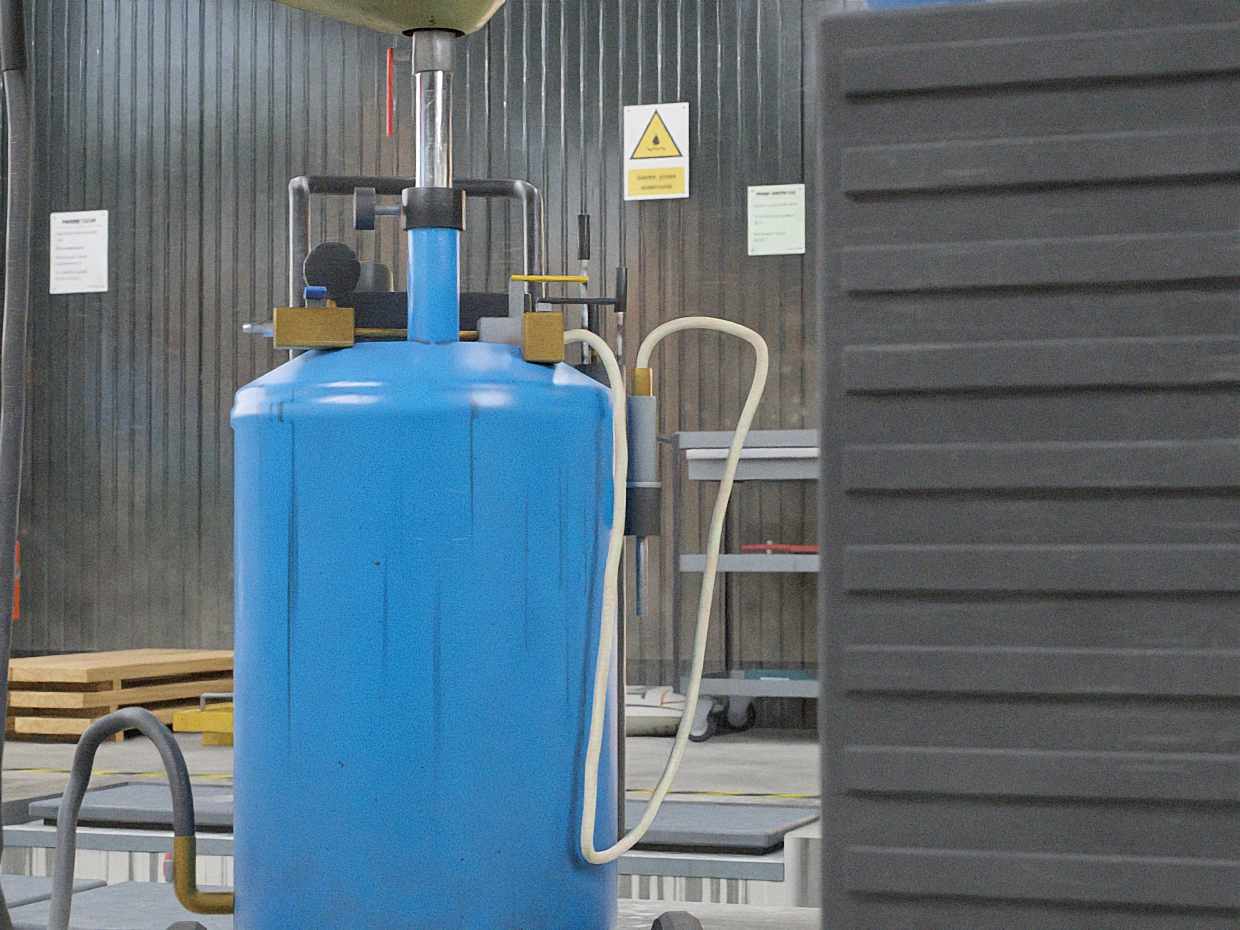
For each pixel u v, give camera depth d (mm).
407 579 2482
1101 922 1185
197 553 8162
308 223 2825
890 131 1230
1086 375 1190
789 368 7513
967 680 1205
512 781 2501
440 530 2485
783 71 7545
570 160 7766
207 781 5850
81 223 8338
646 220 7677
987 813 1204
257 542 2565
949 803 1211
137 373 8255
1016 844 1199
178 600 8181
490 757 2492
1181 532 1177
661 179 7649
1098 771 1183
